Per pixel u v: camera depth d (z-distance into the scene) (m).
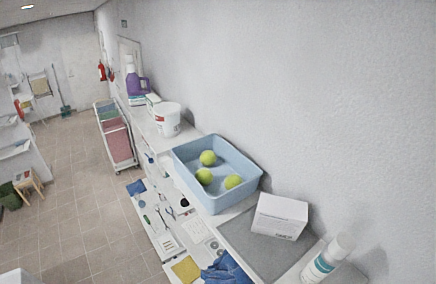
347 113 0.399
